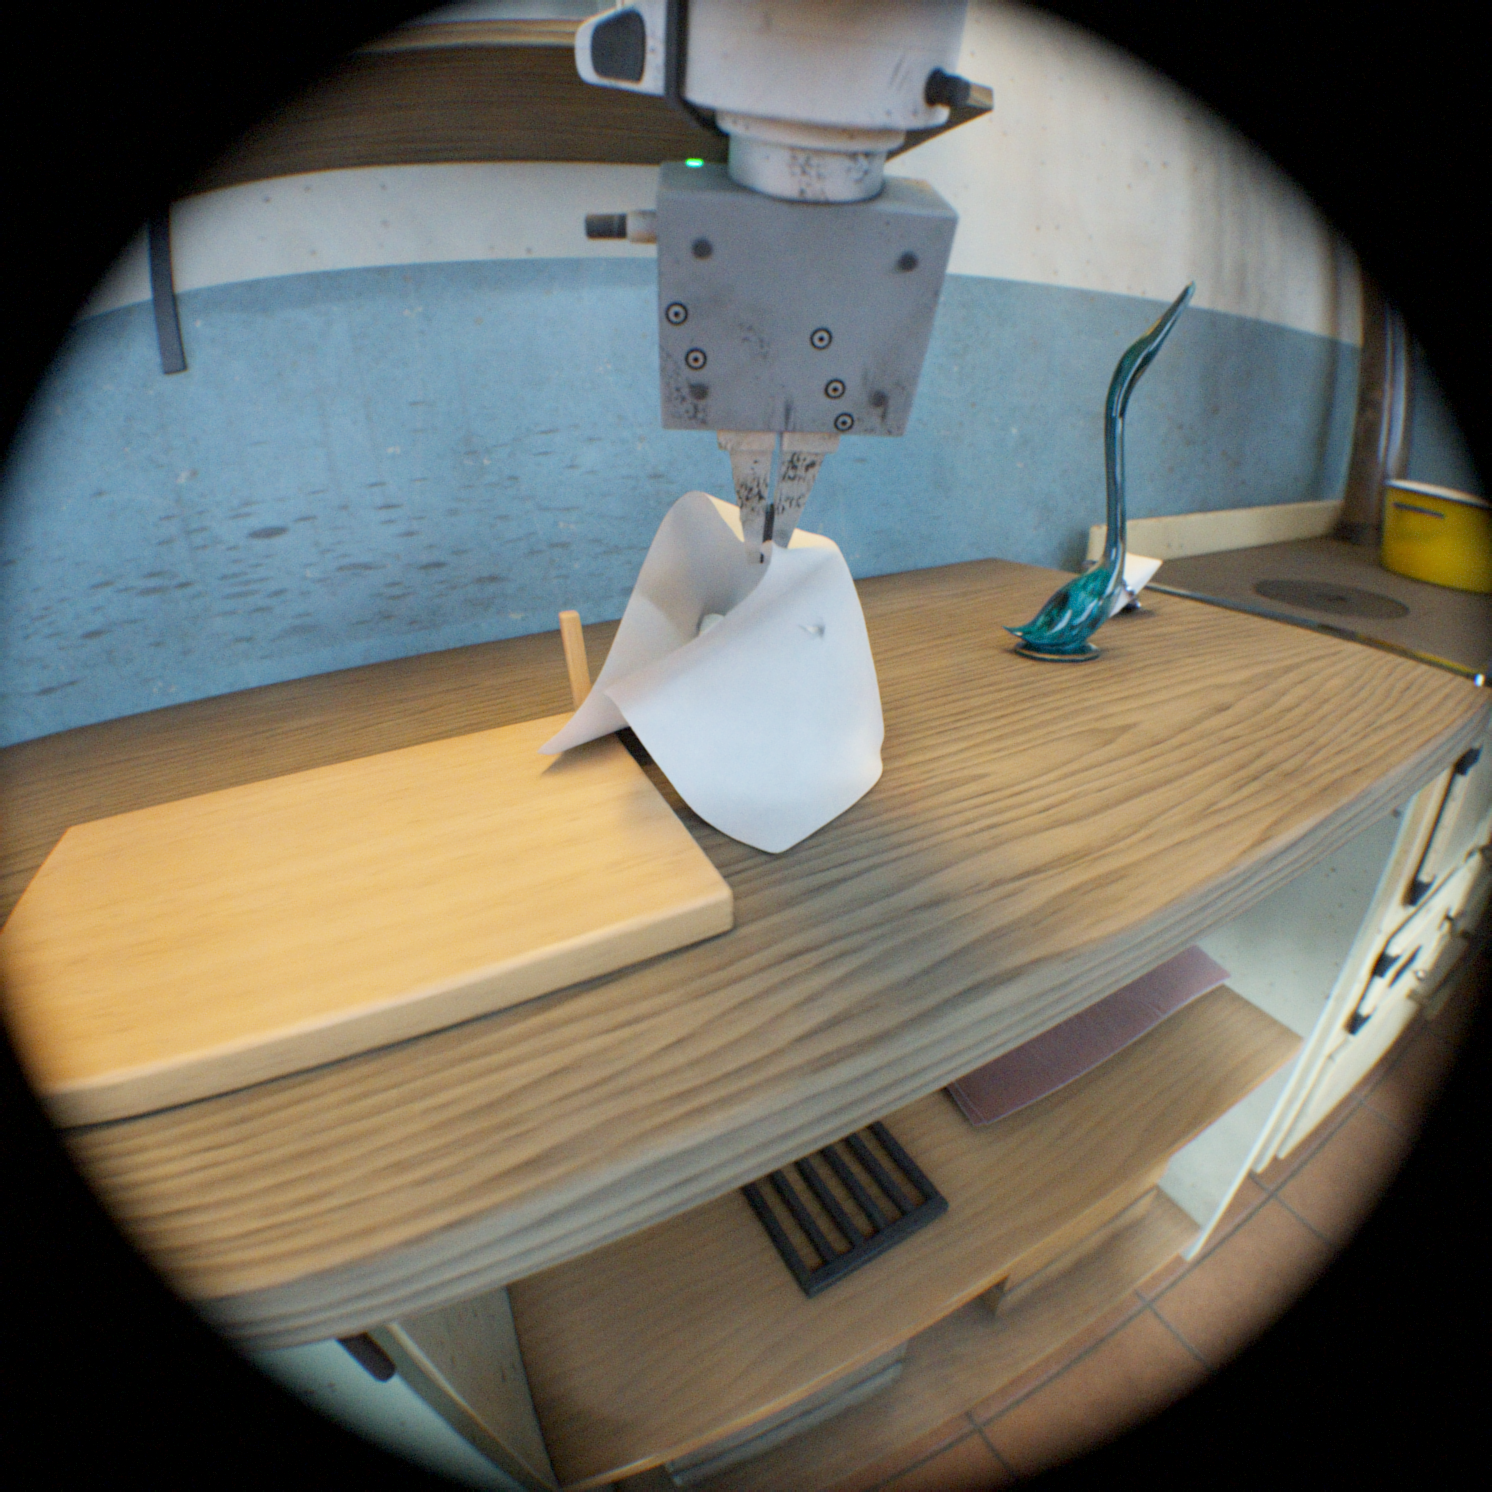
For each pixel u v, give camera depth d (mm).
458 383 641
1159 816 347
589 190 621
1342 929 610
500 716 533
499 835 330
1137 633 630
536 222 614
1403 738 404
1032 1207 545
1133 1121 607
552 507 722
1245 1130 747
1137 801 362
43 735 580
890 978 260
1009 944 272
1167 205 905
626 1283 513
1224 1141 778
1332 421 1270
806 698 389
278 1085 224
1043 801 369
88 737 560
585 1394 436
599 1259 531
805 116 171
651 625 396
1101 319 929
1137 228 898
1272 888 334
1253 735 424
